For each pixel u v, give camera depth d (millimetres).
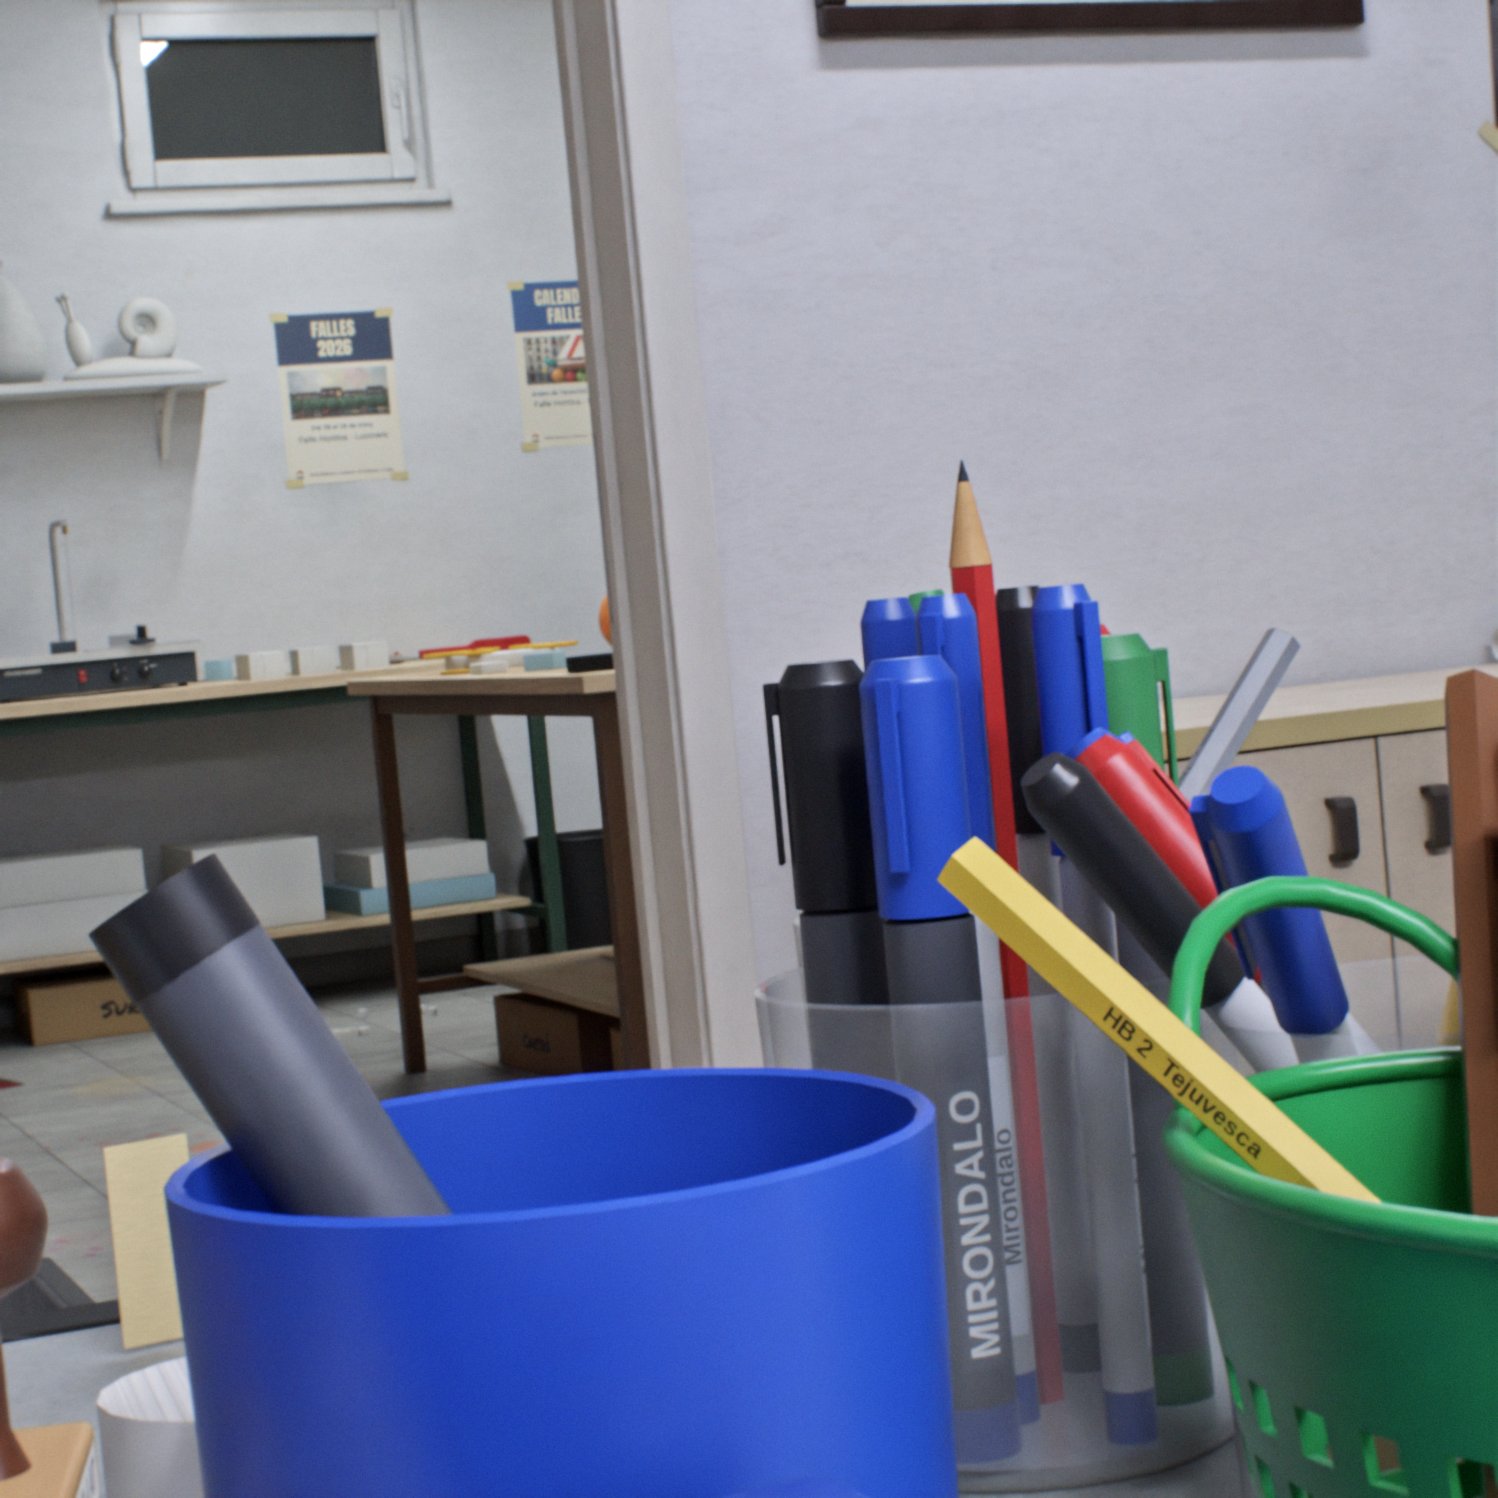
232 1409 308
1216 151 3191
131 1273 686
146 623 7536
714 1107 366
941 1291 323
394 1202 332
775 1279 298
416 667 7112
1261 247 3213
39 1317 732
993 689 557
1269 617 3224
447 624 7825
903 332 3060
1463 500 3313
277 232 7644
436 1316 292
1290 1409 348
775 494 3011
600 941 7684
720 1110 366
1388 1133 413
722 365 2988
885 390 3054
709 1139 367
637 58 2937
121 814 7521
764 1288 297
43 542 7440
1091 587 3144
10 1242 514
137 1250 686
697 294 2977
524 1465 292
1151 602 3171
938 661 528
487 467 7858
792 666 554
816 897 552
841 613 3039
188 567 7573
